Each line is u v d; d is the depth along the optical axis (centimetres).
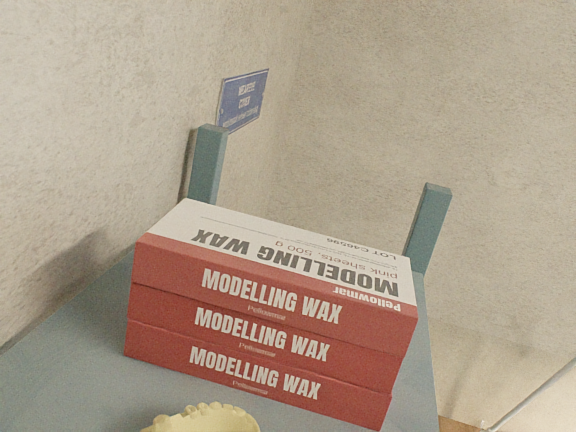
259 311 34.1
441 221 59.5
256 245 37.1
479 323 136.5
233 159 88.0
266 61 91.8
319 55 122.8
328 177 131.7
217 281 33.8
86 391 33.2
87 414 31.6
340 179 131.3
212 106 69.0
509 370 139.1
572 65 113.6
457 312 136.6
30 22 30.8
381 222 132.8
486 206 126.6
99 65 39.4
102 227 47.4
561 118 117.3
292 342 34.6
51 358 35.2
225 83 70.6
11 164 32.7
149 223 58.4
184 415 29.9
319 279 34.5
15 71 30.7
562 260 127.3
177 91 55.8
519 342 136.1
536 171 121.9
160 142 55.1
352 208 133.1
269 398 36.3
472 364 140.5
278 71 104.2
